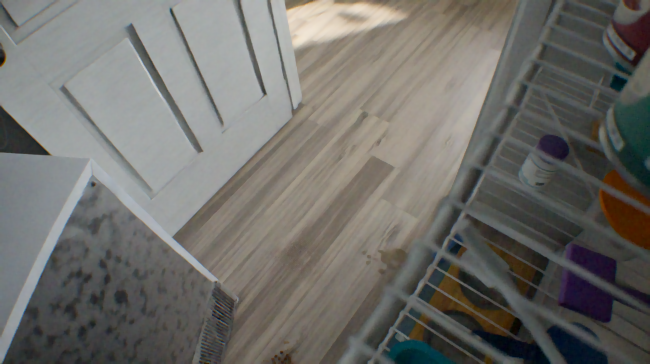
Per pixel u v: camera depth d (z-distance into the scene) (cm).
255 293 125.4
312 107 174.5
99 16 77.5
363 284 123.6
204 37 107.1
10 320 39.4
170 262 79.0
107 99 90.5
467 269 13.9
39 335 44.0
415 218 135.7
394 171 148.8
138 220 66.7
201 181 139.1
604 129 16.5
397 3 222.3
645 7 16.6
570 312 79.8
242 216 143.8
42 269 44.9
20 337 40.8
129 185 110.5
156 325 74.1
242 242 137.2
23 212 48.7
